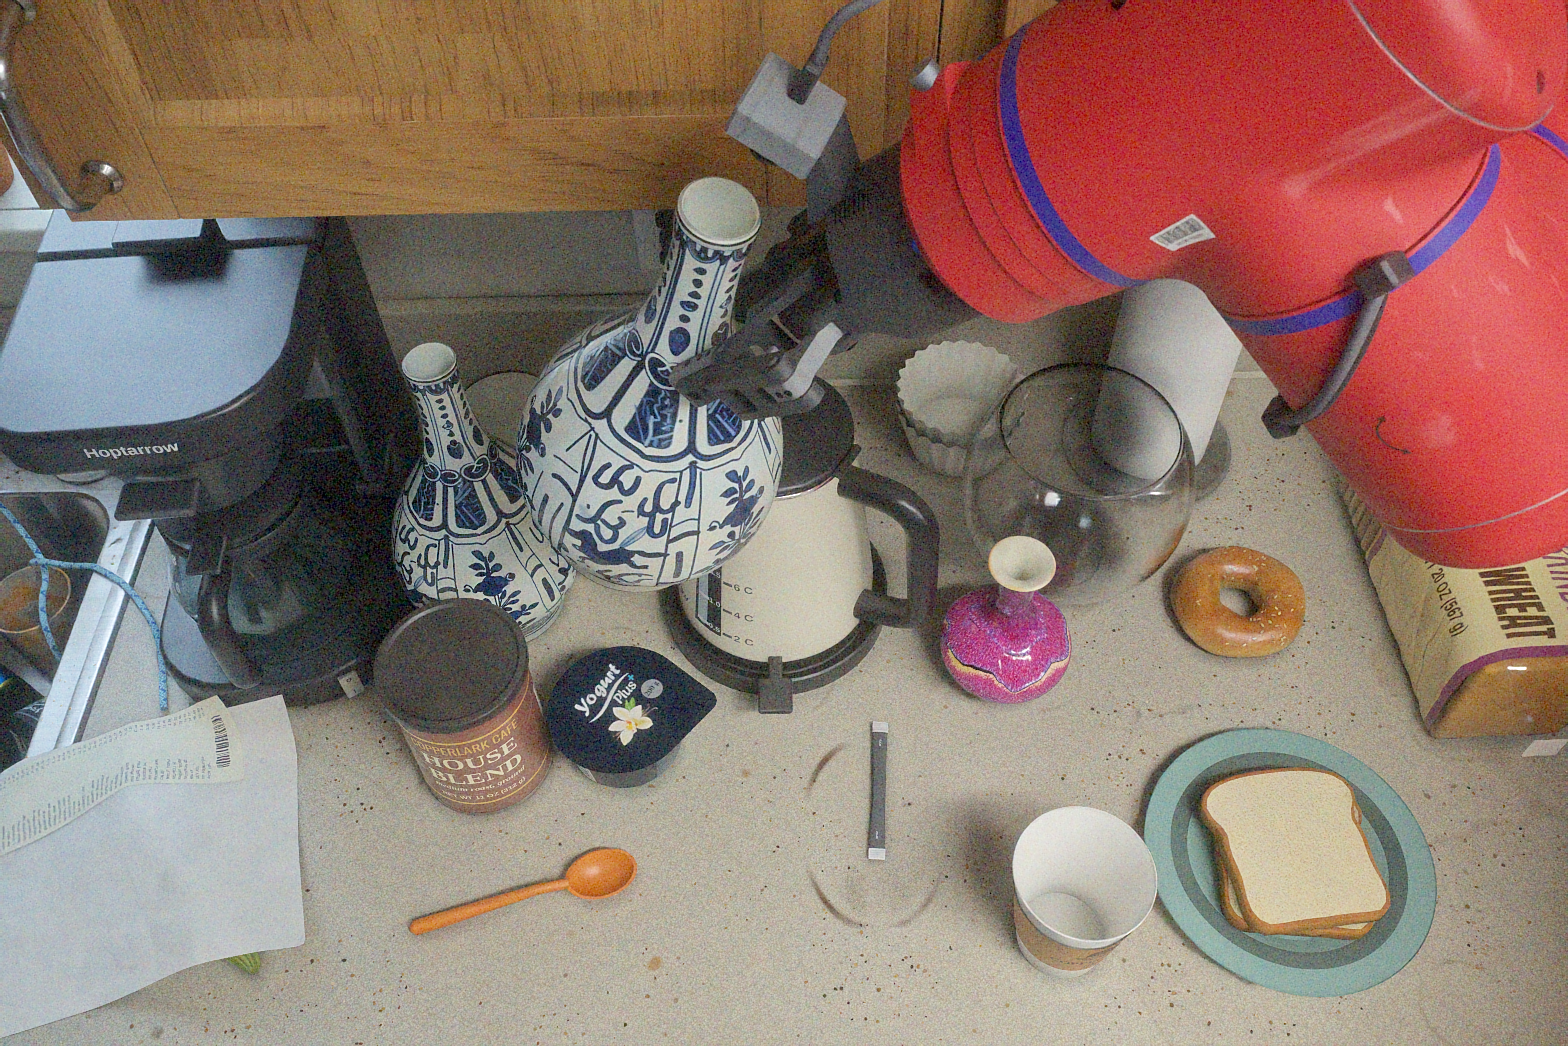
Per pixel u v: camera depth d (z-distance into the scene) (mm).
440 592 1001
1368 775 991
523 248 1158
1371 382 444
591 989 924
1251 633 1049
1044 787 1008
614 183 689
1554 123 482
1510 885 955
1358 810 969
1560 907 945
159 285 889
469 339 1215
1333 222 410
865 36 623
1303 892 917
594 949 941
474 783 962
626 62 639
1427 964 922
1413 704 1044
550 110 656
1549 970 918
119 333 863
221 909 928
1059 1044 895
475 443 951
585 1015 913
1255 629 1050
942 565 1133
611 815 1002
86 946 942
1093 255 452
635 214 1124
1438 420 447
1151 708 1047
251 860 969
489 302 1193
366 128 661
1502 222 422
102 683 1080
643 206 700
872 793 1003
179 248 914
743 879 969
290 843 989
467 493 964
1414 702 1045
